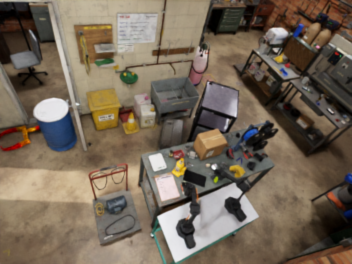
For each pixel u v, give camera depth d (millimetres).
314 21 6007
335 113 4006
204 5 3358
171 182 2596
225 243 3079
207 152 2737
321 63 4273
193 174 2705
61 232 2838
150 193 3165
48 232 2815
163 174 2634
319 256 2283
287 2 6794
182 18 3384
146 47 3533
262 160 3035
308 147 4540
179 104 3984
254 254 3050
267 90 5214
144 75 3963
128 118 4235
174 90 4438
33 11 4719
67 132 3340
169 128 3726
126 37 3256
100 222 2864
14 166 3284
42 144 3589
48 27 5069
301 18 6489
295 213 3546
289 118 4697
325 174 4160
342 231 3192
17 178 3180
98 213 2930
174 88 4427
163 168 2682
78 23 2863
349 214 3231
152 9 3096
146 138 4006
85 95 3798
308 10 6259
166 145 3451
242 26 7352
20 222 2835
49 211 2972
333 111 3970
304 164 4231
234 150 3059
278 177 3938
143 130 4112
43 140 3638
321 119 5200
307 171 4134
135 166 3610
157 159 2748
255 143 2954
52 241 2760
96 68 3476
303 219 3503
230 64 6087
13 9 4053
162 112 3981
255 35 7545
